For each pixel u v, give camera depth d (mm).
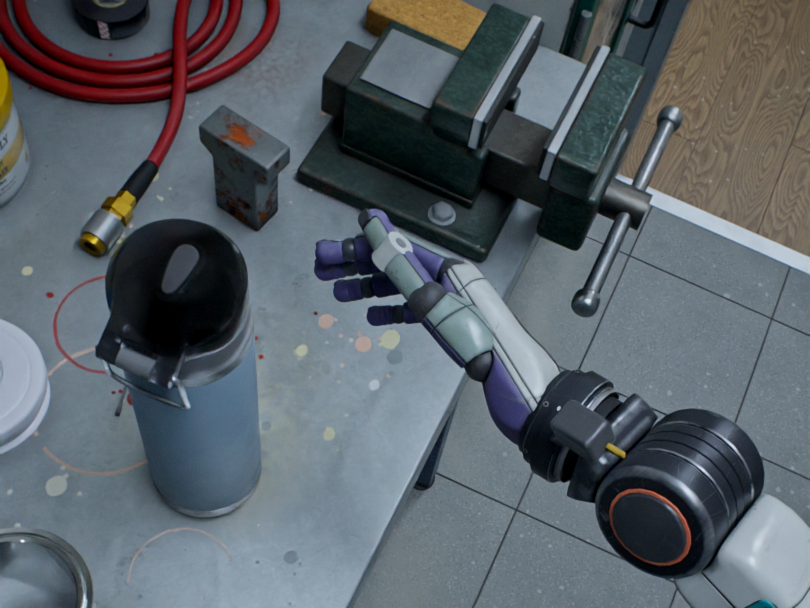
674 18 1740
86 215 889
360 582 791
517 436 602
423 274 596
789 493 1918
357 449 834
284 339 866
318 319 879
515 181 903
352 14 1026
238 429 687
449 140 860
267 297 881
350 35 1015
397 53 883
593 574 1800
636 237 2115
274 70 983
